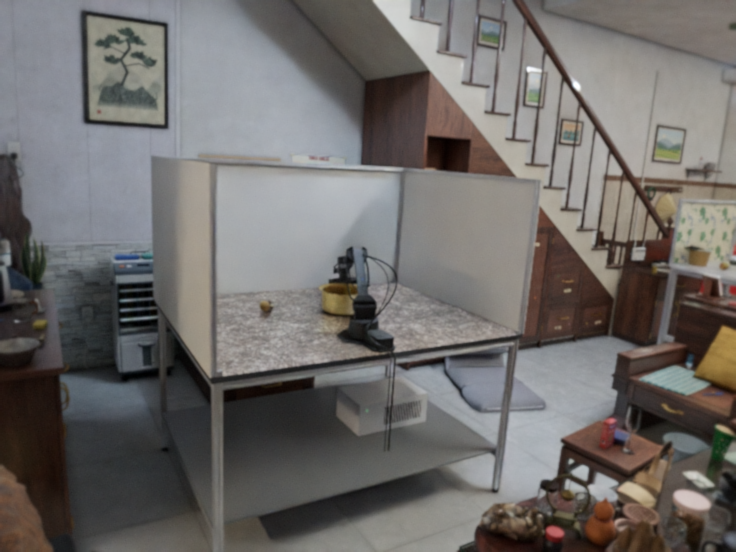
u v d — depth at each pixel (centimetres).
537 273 483.0
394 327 256.8
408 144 412.8
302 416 295.5
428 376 422.7
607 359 484.8
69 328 385.5
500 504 145.6
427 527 246.6
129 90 372.7
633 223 681.5
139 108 378.2
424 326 261.2
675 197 715.3
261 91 419.3
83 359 394.5
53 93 351.2
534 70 547.3
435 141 436.1
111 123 370.0
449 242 302.4
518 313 260.8
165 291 249.5
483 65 517.4
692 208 478.9
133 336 372.5
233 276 297.9
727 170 740.8
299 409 303.4
